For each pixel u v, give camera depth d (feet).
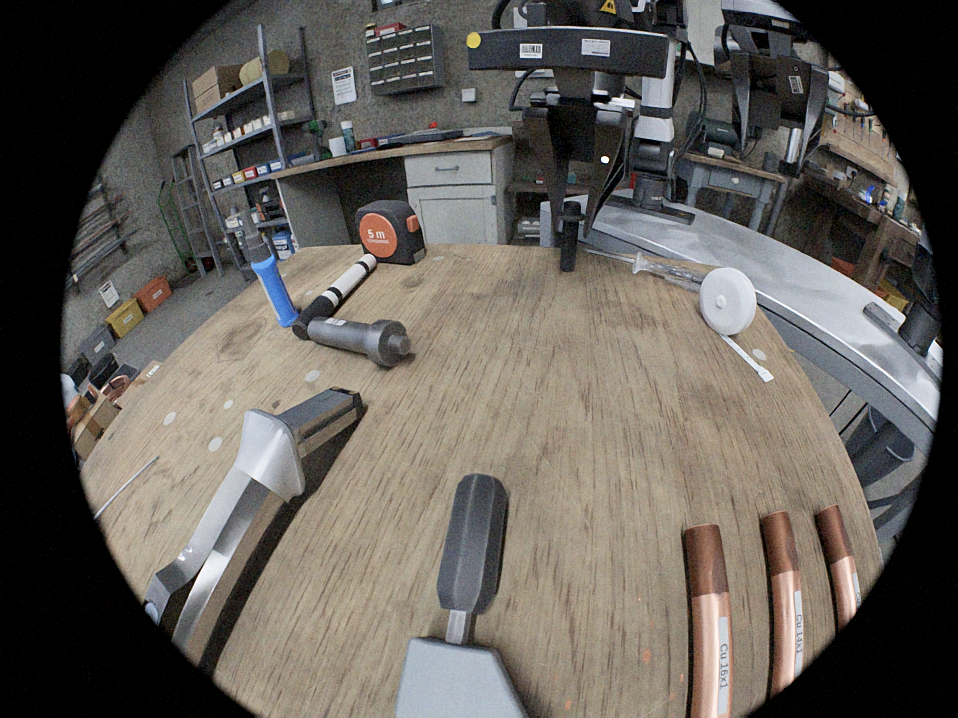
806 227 4.998
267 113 5.420
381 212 0.984
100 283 5.094
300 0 3.542
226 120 5.391
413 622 0.315
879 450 1.171
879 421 2.393
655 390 0.610
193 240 7.521
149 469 0.436
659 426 0.541
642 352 0.701
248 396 0.622
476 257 1.127
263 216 6.050
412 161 4.364
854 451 2.394
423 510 0.441
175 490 0.414
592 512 0.430
